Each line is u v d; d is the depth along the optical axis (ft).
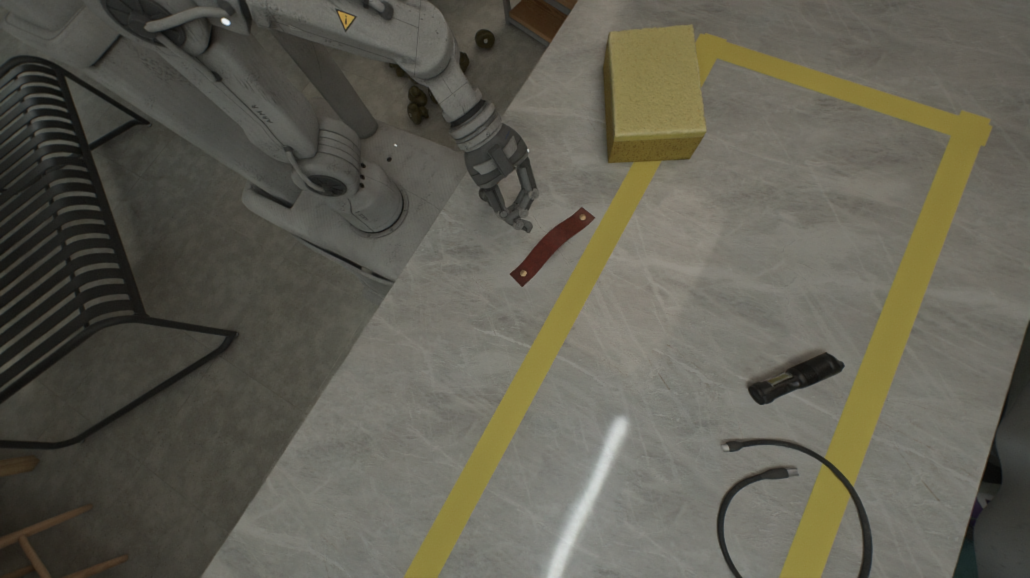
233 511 4.048
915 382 1.445
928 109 1.723
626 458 1.482
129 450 4.350
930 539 1.316
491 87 5.142
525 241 1.769
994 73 1.735
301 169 1.509
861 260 1.583
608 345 1.603
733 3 1.993
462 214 1.842
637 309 1.629
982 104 1.703
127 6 0.868
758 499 1.400
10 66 4.336
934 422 1.404
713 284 1.622
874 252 1.585
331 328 4.474
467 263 1.771
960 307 1.496
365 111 2.138
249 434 4.247
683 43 1.703
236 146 1.807
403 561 1.473
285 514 1.566
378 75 5.411
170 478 4.214
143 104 1.452
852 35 1.866
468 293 1.732
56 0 1.156
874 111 1.750
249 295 4.708
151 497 4.182
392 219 2.036
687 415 1.499
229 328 4.618
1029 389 1.382
